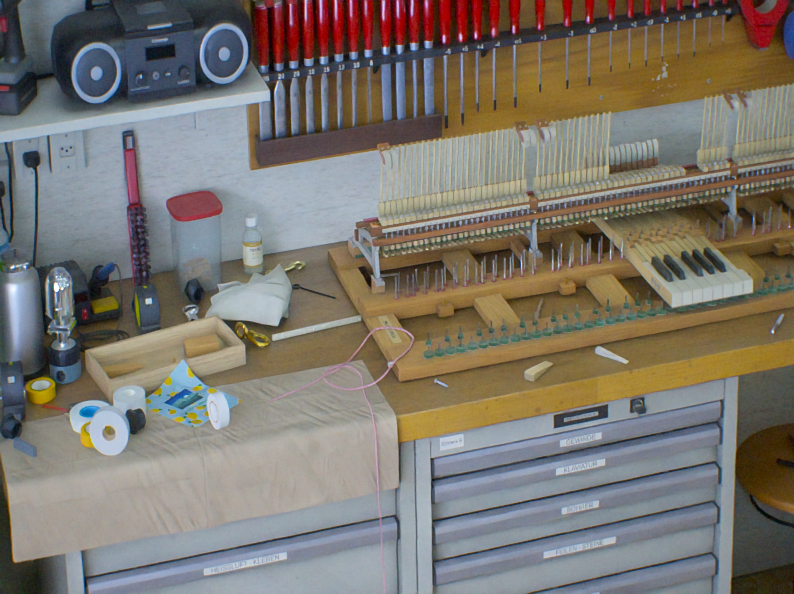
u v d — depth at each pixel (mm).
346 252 4735
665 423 4378
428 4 4691
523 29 4812
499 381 4267
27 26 4498
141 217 4654
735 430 4435
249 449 4082
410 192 4551
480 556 4356
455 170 4563
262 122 4672
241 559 4183
